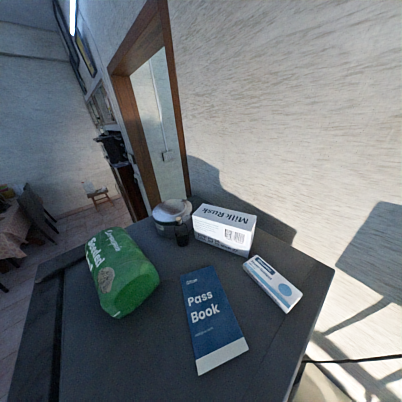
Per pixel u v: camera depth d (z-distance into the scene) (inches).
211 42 16.72
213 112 20.33
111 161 66.59
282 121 14.23
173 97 25.64
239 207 23.61
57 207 116.66
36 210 89.21
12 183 96.95
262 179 18.39
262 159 17.36
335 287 16.45
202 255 15.86
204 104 21.04
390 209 10.95
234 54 15.29
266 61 13.39
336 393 20.94
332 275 12.97
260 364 8.74
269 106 14.61
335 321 18.08
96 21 38.97
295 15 10.92
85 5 40.57
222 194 25.71
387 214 11.17
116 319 11.29
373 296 13.94
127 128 54.03
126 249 12.08
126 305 10.65
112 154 65.85
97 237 13.57
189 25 18.06
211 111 20.54
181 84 23.12
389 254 11.94
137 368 8.96
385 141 9.93
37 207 96.13
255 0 12.35
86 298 12.84
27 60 84.30
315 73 11.26
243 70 15.21
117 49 35.36
